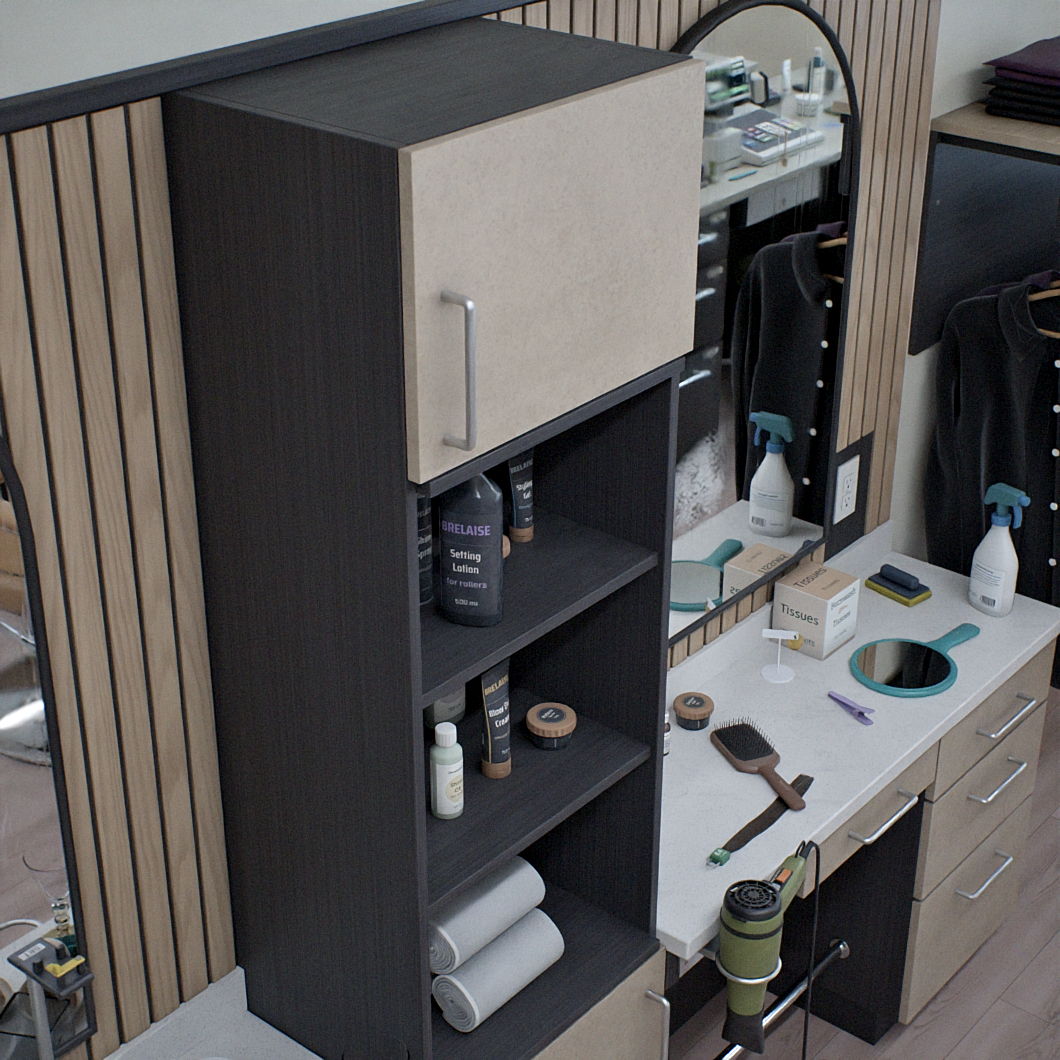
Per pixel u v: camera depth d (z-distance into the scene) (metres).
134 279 2.045
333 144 1.862
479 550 2.210
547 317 2.047
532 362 2.050
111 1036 2.381
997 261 3.800
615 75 2.066
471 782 2.493
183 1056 2.486
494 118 1.910
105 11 1.943
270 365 2.048
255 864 2.426
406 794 2.162
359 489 2.024
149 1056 2.434
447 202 1.861
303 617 2.171
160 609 2.224
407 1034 2.336
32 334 1.967
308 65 2.105
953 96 3.473
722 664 3.347
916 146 3.363
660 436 2.362
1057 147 3.290
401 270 1.867
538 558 2.419
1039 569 3.716
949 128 3.412
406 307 1.879
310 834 2.319
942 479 3.753
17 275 1.923
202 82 2.027
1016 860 3.789
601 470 2.449
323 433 2.030
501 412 2.033
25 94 1.887
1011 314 3.515
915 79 3.286
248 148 1.946
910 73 3.266
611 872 2.718
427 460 1.957
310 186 1.905
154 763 2.303
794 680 3.329
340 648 2.146
